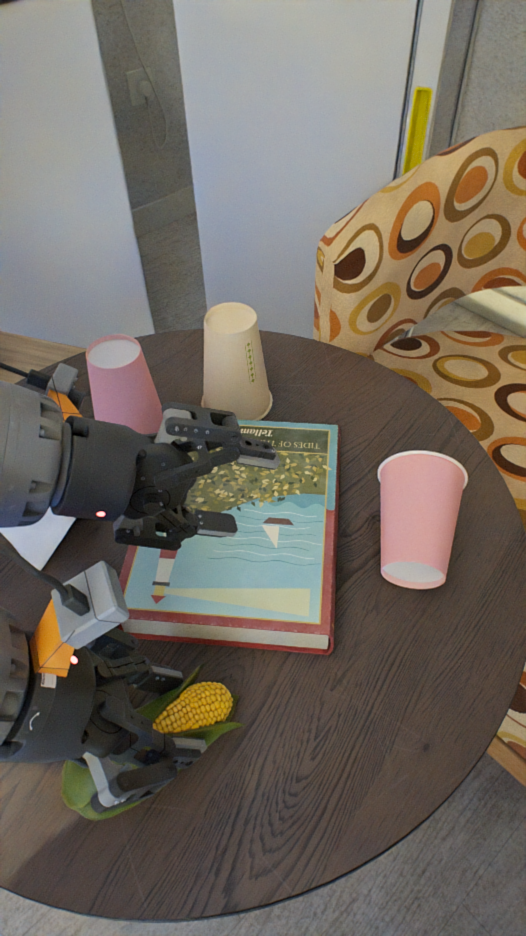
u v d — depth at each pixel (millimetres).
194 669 583
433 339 1095
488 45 1452
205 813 506
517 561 650
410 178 848
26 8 1067
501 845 972
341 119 1120
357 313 860
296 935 907
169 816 506
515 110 1479
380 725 547
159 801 513
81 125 1226
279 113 1150
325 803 509
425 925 911
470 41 1351
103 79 1208
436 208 852
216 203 1321
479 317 1825
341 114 1114
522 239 995
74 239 1344
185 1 1078
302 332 1480
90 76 1189
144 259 2068
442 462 630
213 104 1180
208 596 586
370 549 664
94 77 1195
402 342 1097
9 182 1194
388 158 1139
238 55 1106
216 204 1322
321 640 578
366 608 619
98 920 924
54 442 433
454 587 632
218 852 489
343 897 933
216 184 1290
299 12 1030
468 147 883
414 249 866
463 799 1012
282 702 562
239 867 483
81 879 481
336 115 1118
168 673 516
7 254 1265
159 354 881
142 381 720
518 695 757
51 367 867
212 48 1113
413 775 521
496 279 1043
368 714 553
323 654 590
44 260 1324
